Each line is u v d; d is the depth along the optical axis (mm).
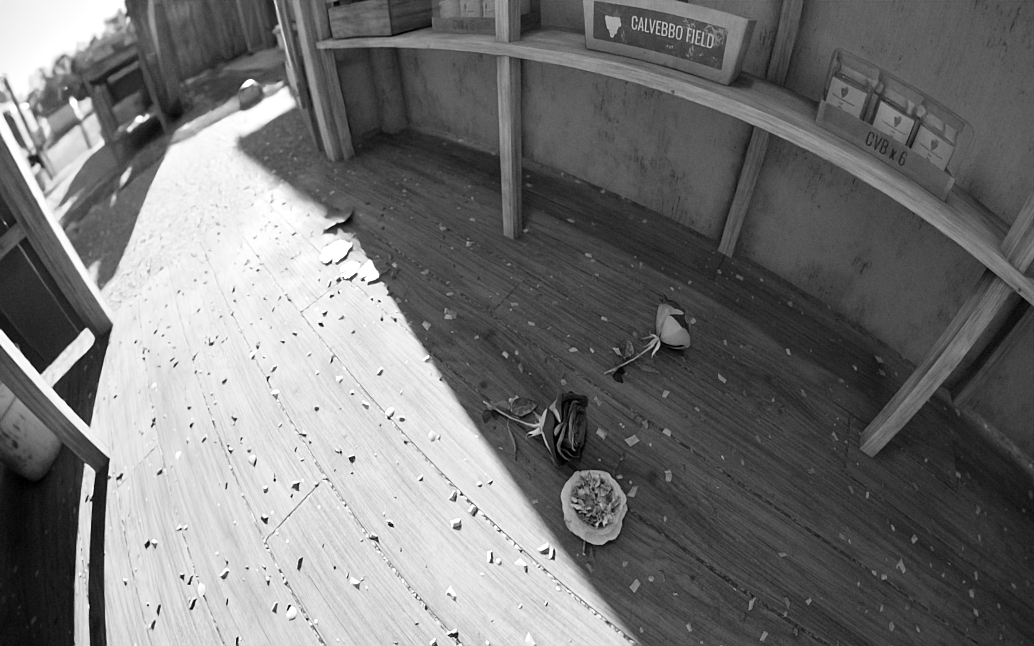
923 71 394
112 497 454
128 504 455
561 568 476
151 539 428
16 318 478
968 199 374
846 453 562
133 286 879
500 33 630
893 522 465
